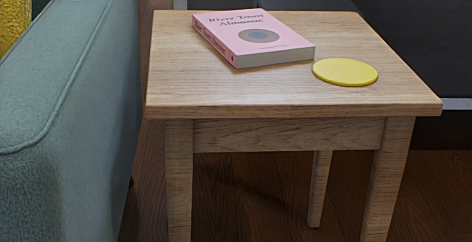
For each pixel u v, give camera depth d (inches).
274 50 33.98
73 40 28.69
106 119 32.22
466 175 61.55
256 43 34.93
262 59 33.88
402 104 30.22
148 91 30.27
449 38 74.50
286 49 34.25
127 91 41.41
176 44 36.73
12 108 21.57
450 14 84.21
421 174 61.39
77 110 24.85
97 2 34.92
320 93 30.88
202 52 35.64
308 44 35.12
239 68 33.56
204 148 32.02
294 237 51.24
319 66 33.80
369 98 30.55
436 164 63.34
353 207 55.61
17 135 20.38
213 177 59.34
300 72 33.38
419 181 60.15
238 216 53.65
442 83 61.20
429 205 56.39
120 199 38.42
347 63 34.40
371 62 35.22
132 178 56.71
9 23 38.38
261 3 70.82
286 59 34.58
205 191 57.05
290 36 36.31
